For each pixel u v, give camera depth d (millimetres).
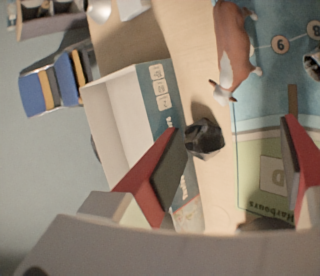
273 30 221
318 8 161
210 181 419
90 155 2030
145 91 350
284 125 66
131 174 69
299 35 197
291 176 52
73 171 1929
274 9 206
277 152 282
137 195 61
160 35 378
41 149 1712
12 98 1490
